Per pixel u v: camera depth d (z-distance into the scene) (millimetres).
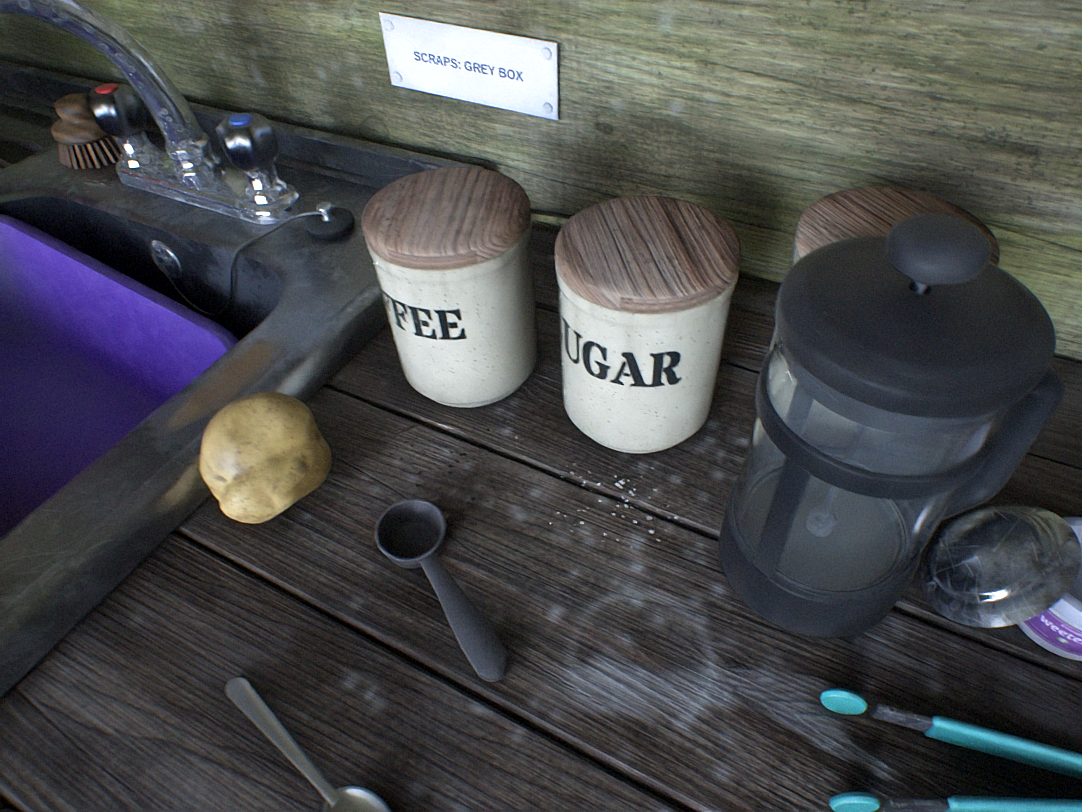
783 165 534
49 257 683
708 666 376
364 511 458
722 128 538
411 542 435
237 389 508
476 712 366
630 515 445
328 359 538
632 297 374
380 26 627
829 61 475
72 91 855
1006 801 307
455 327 449
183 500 453
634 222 420
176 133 654
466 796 339
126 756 359
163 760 357
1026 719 349
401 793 341
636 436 453
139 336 682
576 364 438
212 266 671
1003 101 442
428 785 343
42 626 392
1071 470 452
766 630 388
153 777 352
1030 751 322
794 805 328
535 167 647
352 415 518
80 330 723
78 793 348
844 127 496
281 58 708
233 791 345
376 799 332
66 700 381
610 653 384
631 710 362
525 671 379
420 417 515
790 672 371
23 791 350
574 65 563
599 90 566
